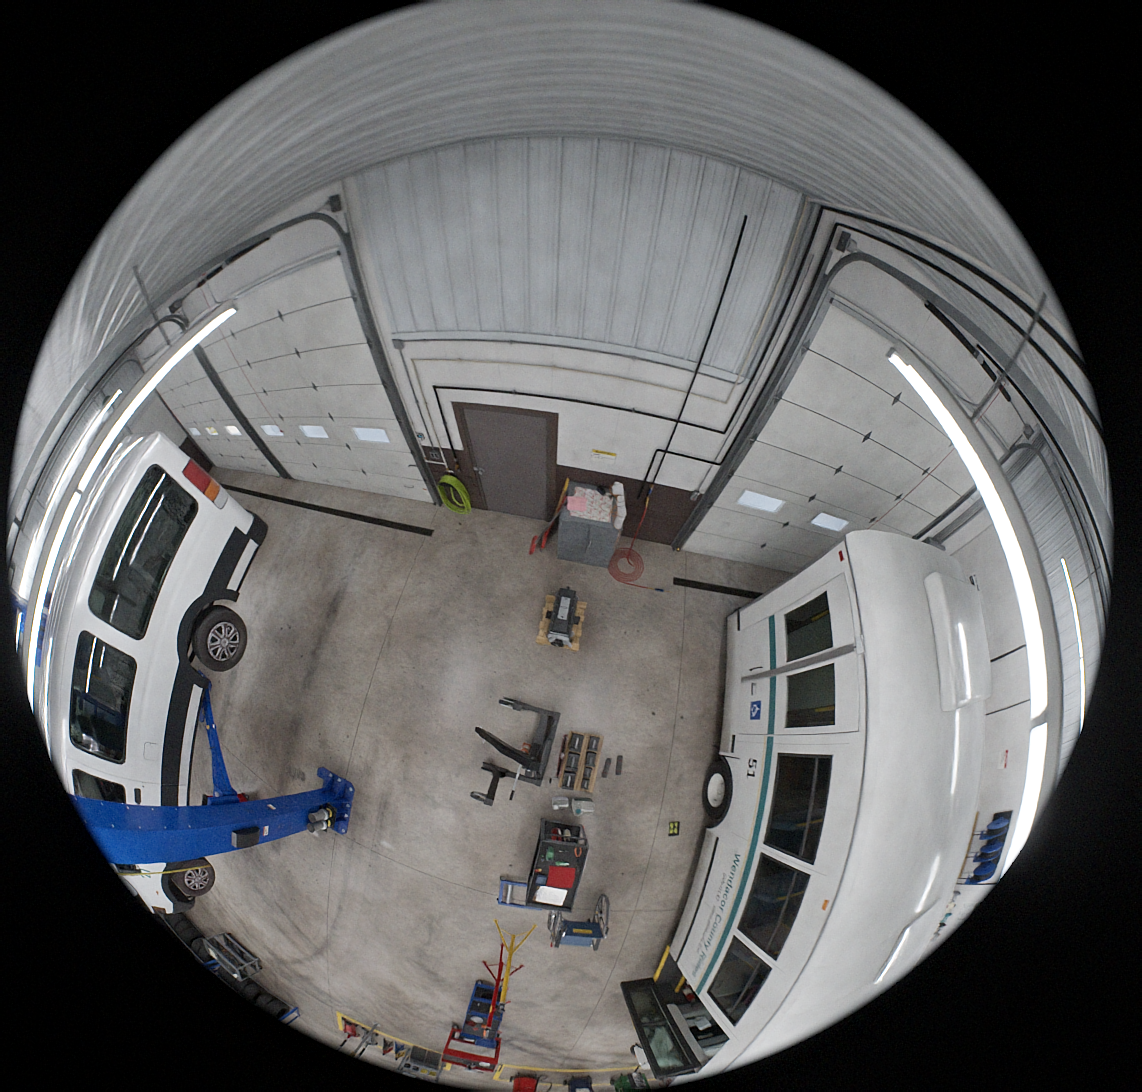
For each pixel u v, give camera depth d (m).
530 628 4.174
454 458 4.031
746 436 2.739
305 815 2.006
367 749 3.196
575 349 2.465
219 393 3.162
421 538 4.781
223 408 3.547
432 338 2.554
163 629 1.287
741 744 2.669
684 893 2.325
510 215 1.529
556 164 1.156
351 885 2.075
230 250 0.700
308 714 3.294
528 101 0.443
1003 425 1.036
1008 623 1.419
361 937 1.547
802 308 1.569
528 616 4.255
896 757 0.980
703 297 1.816
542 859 2.170
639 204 1.338
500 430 3.516
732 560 4.773
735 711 3.023
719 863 1.992
